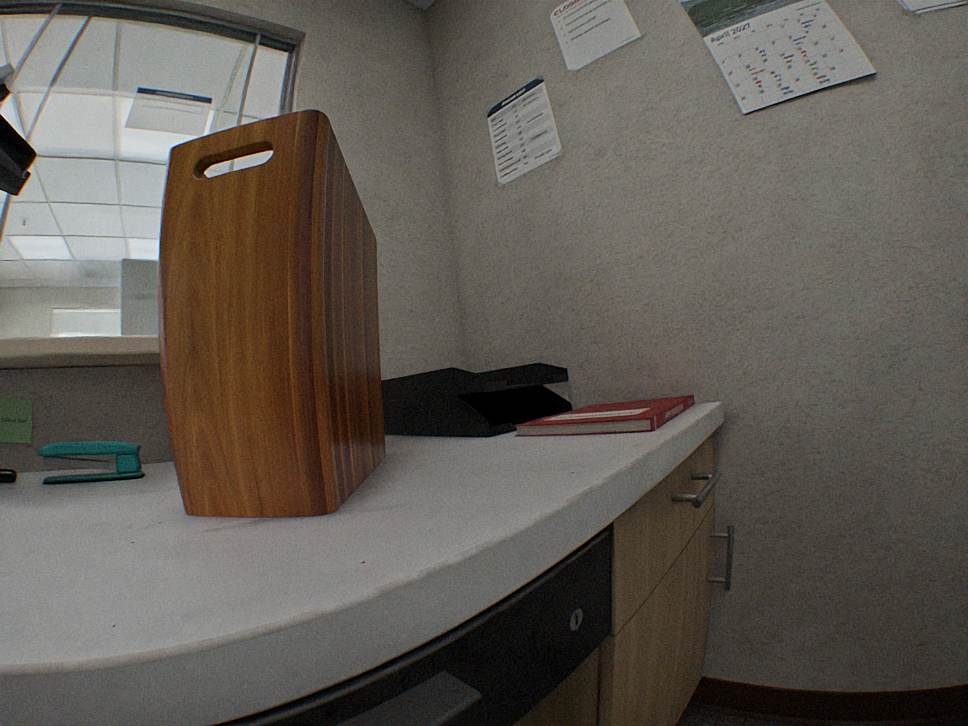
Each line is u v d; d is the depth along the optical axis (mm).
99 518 205
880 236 373
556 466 333
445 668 145
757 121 505
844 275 431
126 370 535
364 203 943
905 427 351
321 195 268
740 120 529
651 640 363
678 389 671
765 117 491
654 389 708
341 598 128
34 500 222
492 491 277
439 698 124
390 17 1105
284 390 247
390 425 828
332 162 296
